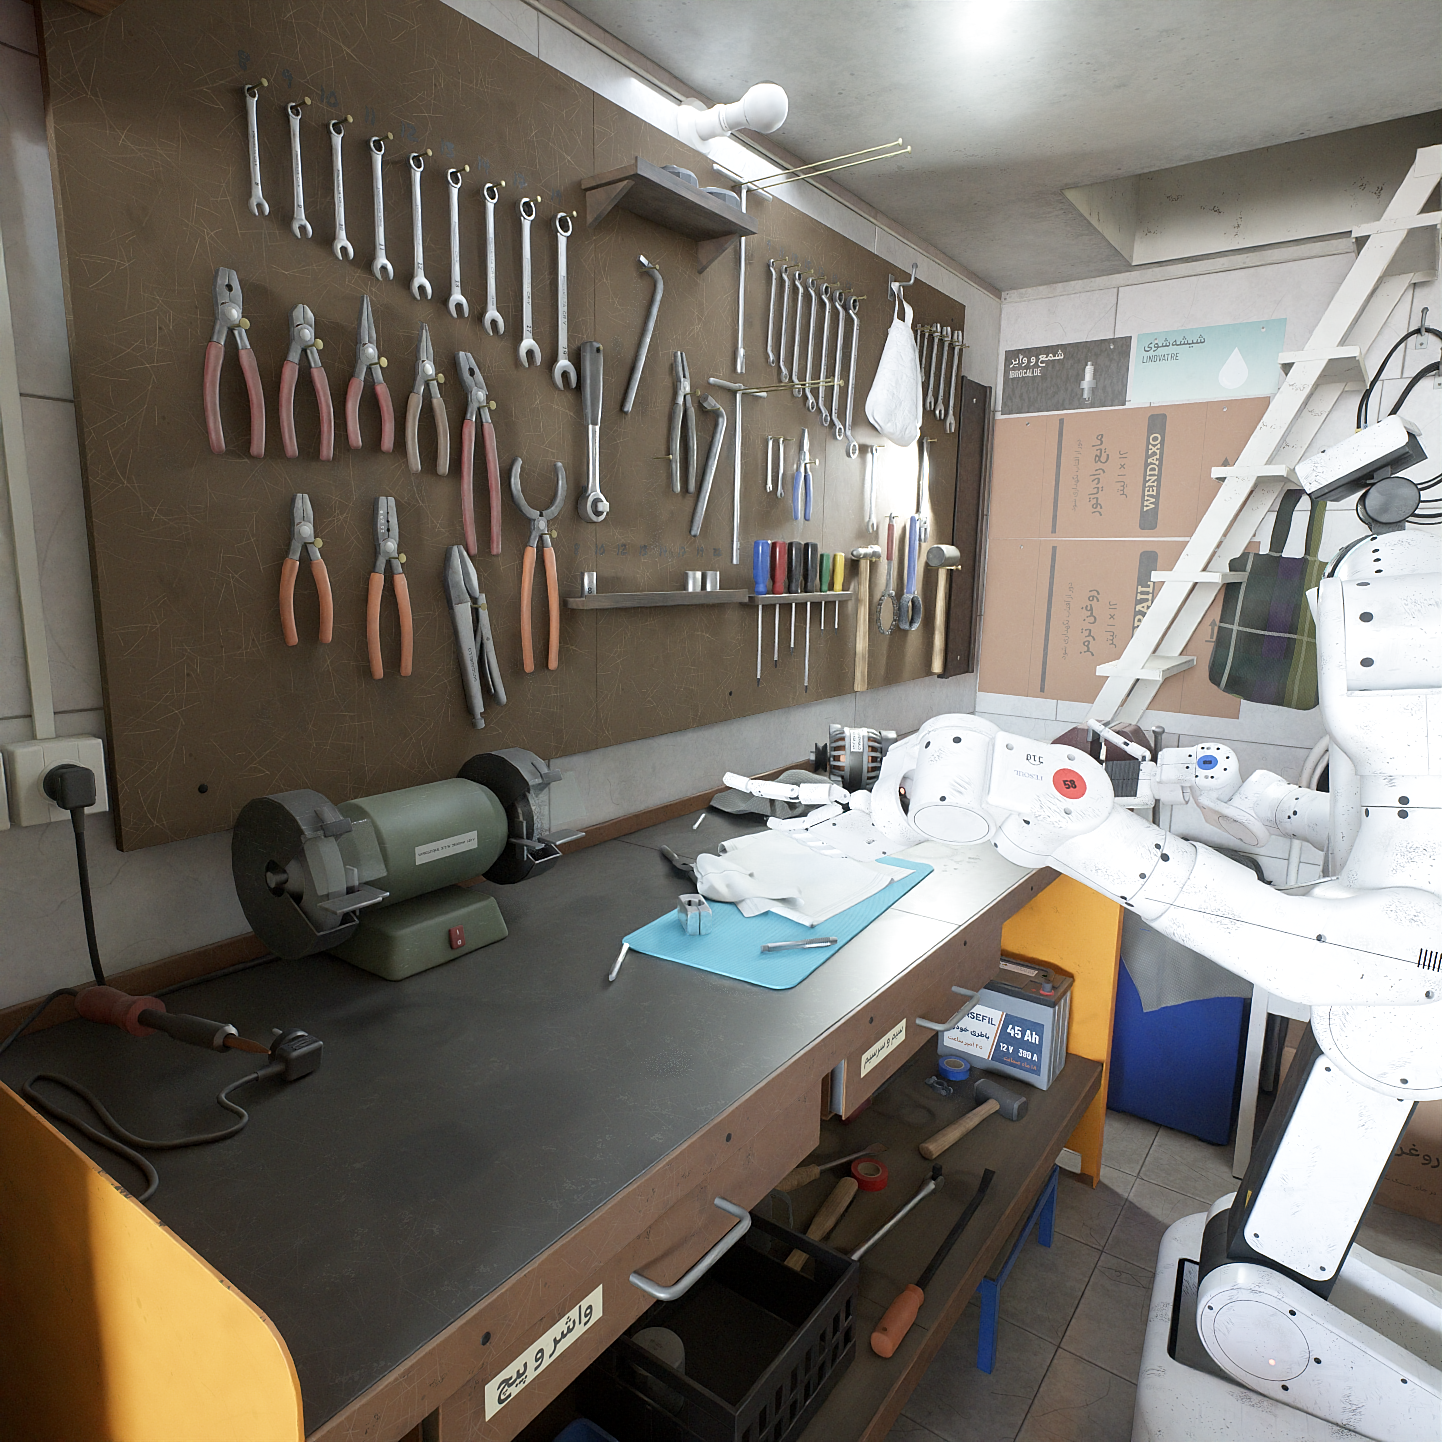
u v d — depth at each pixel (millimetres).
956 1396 1532
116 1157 728
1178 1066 2217
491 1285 606
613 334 1407
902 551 2269
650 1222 722
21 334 859
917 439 2266
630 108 1435
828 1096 1018
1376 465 965
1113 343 2518
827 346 1859
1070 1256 1843
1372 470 969
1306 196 2208
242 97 953
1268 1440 1047
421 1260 626
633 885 1340
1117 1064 2300
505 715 1321
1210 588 2366
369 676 1141
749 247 1650
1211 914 792
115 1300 625
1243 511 2303
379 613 1142
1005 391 2698
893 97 1563
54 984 940
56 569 901
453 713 1248
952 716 859
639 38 1399
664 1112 795
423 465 1169
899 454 2199
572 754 1490
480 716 1285
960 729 852
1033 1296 1741
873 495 2095
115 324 885
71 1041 897
